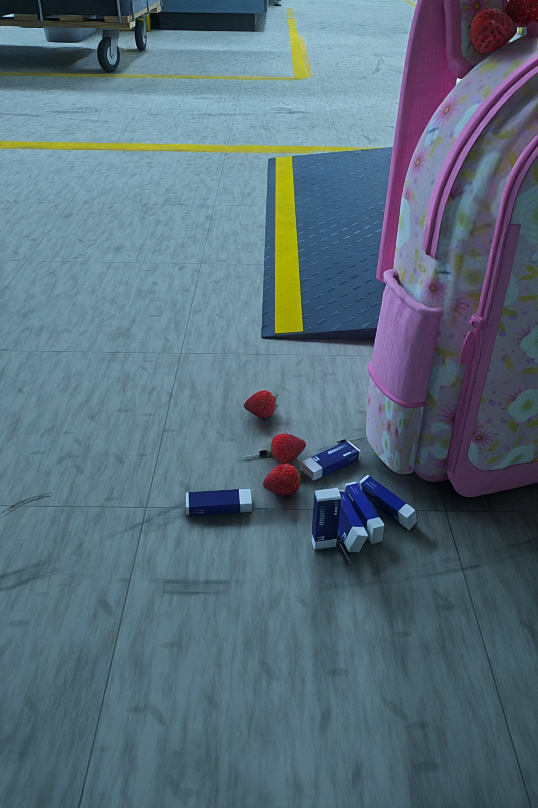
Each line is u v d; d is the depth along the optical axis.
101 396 0.848
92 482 0.718
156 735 0.495
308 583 0.612
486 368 0.593
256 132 1.942
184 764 0.478
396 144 0.651
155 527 0.666
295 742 0.492
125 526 0.666
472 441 0.645
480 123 0.537
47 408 0.825
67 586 0.605
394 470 0.704
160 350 0.942
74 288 1.097
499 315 0.563
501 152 0.525
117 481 0.720
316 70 2.793
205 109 2.173
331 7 4.986
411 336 0.614
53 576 0.614
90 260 1.189
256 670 0.540
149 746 0.488
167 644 0.558
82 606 0.587
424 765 0.480
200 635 0.565
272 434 0.790
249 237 1.288
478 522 0.678
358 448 0.771
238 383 0.877
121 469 0.735
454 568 0.629
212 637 0.564
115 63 2.675
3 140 1.829
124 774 0.472
